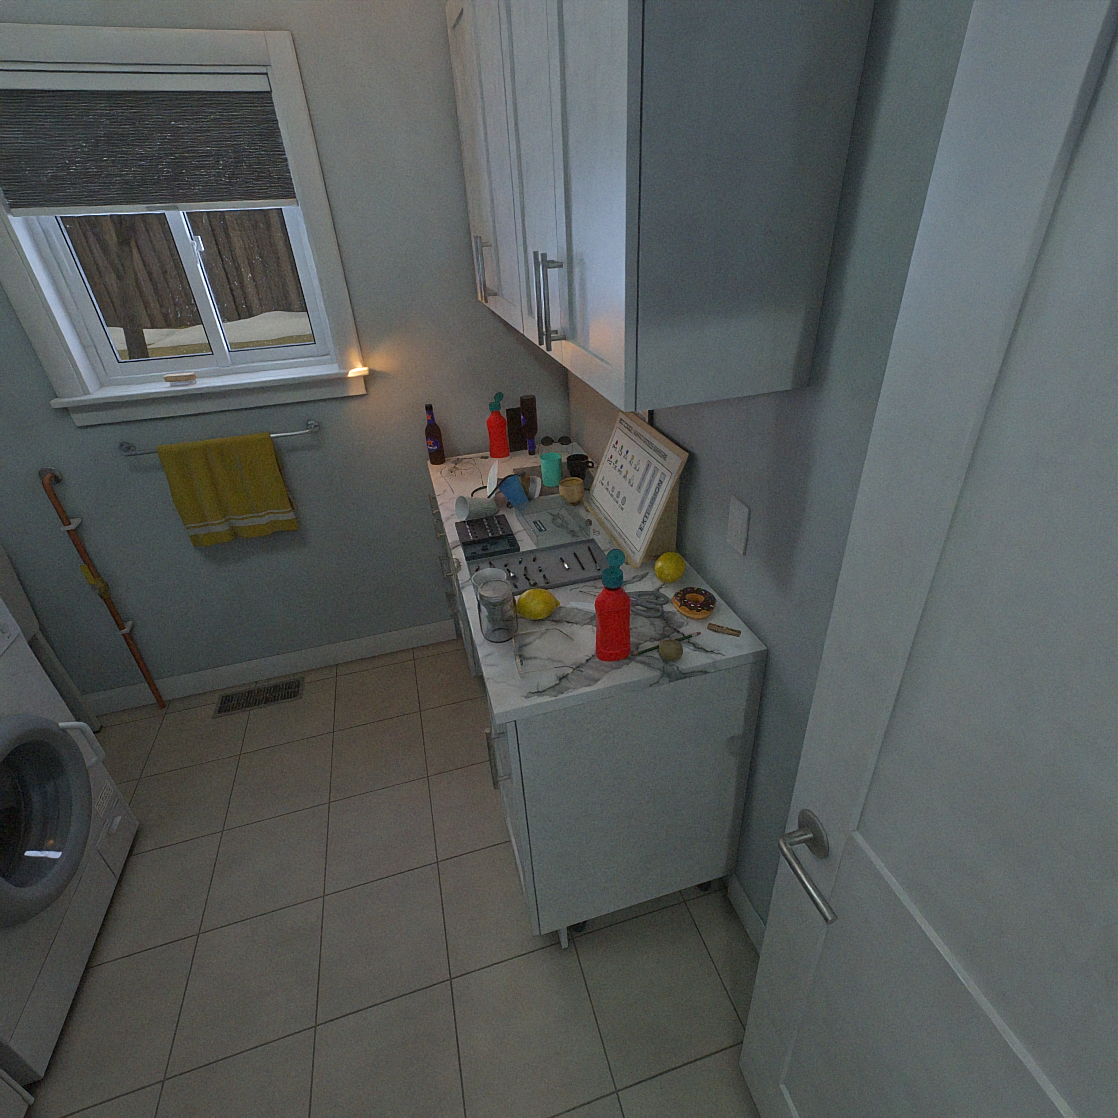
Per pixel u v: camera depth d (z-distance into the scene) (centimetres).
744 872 164.3
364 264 203.8
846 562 73.6
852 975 90.4
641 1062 144.4
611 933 168.7
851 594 73.7
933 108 73.3
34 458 205.4
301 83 177.7
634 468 169.4
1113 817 49.4
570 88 96.3
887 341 85.3
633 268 86.1
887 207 81.6
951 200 52.8
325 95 181.2
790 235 89.8
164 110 175.7
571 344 116.8
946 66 71.0
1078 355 46.0
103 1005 161.8
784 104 81.4
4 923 138.8
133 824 200.1
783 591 121.0
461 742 230.2
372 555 254.6
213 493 217.3
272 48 172.7
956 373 54.8
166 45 166.9
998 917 62.3
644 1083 141.1
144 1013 159.5
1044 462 49.6
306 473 231.2
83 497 214.9
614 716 128.0
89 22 162.6
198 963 168.8
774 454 115.6
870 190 83.8
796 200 87.7
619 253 86.7
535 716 121.8
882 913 78.9
